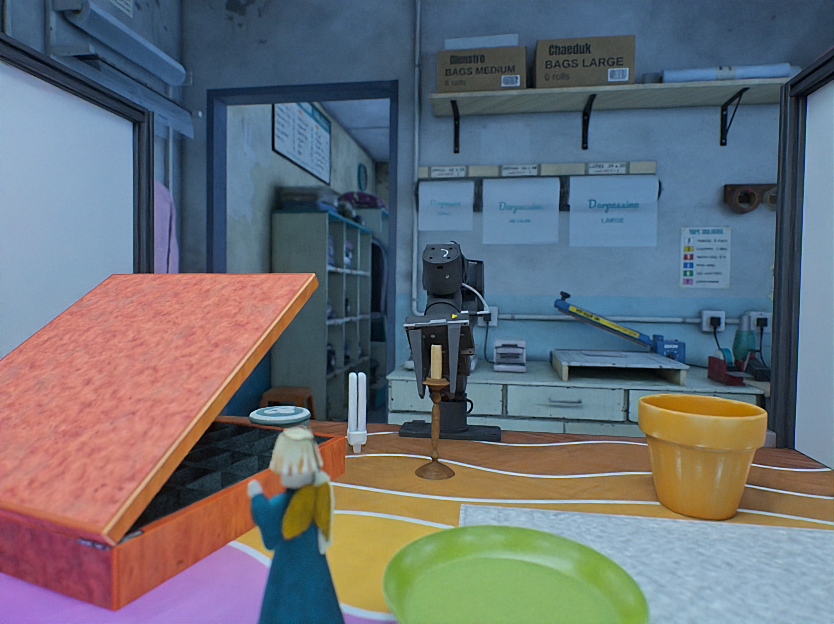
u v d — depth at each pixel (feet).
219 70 8.484
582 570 1.565
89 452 1.653
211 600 1.482
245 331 2.016
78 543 1.452
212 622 1.384
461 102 7.339
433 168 7.936
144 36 7.704
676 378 5.989
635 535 1.889
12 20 5.630
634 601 1.363
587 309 7.701
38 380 2.060
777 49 7.216
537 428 6.040
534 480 2.469
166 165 8.222
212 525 1.744
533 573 1.586
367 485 2.377
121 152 3.502
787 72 6.559
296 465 1.253
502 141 7.823
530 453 2.886
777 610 1.448
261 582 1.577
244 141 10.756
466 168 7.858
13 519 1.585
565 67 6.927
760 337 7.351
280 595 1.268
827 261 2.765
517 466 2.666
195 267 8.645
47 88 2.921
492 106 7.479
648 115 7.497
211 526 1.740
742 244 7.353
